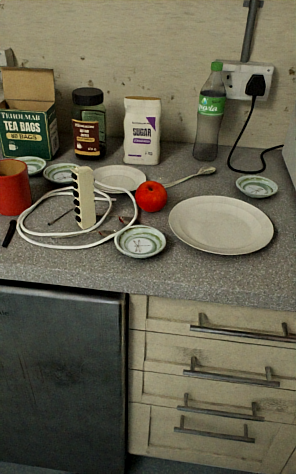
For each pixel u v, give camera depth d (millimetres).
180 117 1113
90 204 756
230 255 727
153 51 1017
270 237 744
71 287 738
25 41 1044
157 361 877
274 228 803
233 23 955
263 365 843
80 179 711
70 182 906
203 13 951
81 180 714
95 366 845
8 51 1046
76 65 1064
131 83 1074
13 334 814
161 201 808
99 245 740
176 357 866
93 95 930
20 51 1061
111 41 1016
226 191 922
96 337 783
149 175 976
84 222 771
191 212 828
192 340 811
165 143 1140
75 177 707
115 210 841
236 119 1096
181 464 1283
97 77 1076
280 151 1118
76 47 1036
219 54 1001
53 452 1138
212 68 922
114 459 1113
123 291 693
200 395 944
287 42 965
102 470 1169
